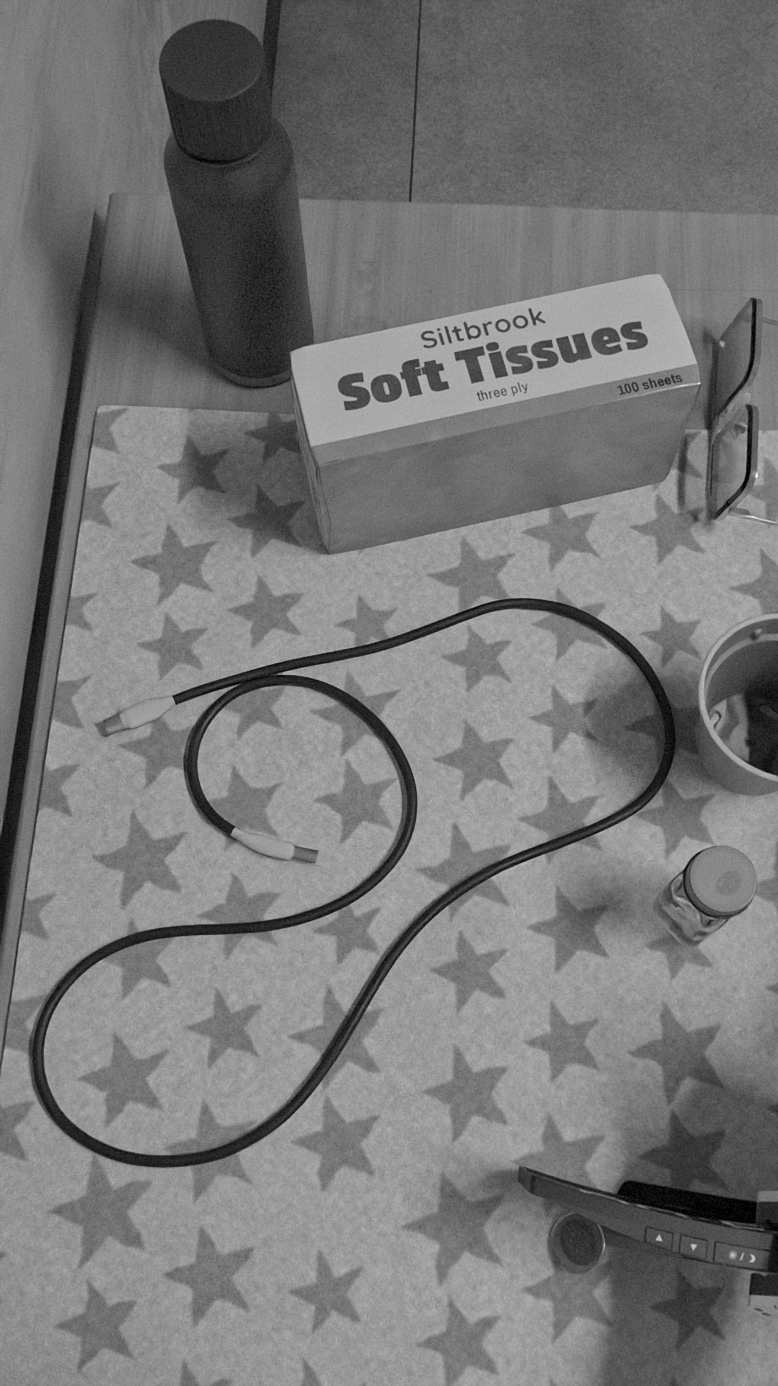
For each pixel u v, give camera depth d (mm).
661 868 750
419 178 1805
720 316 877
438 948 733
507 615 801
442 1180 693
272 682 784
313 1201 693
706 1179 695
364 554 818
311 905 745
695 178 1800
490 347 733
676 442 787
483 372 728
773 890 745
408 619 802
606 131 1829
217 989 730
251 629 802
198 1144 703
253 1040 721
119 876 752
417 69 1868
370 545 816
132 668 794
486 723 777
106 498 833
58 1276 680
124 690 789
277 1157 700
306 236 901
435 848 753
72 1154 702
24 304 791
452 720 778
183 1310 675
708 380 860
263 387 862
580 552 815
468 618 796
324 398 724
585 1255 672
